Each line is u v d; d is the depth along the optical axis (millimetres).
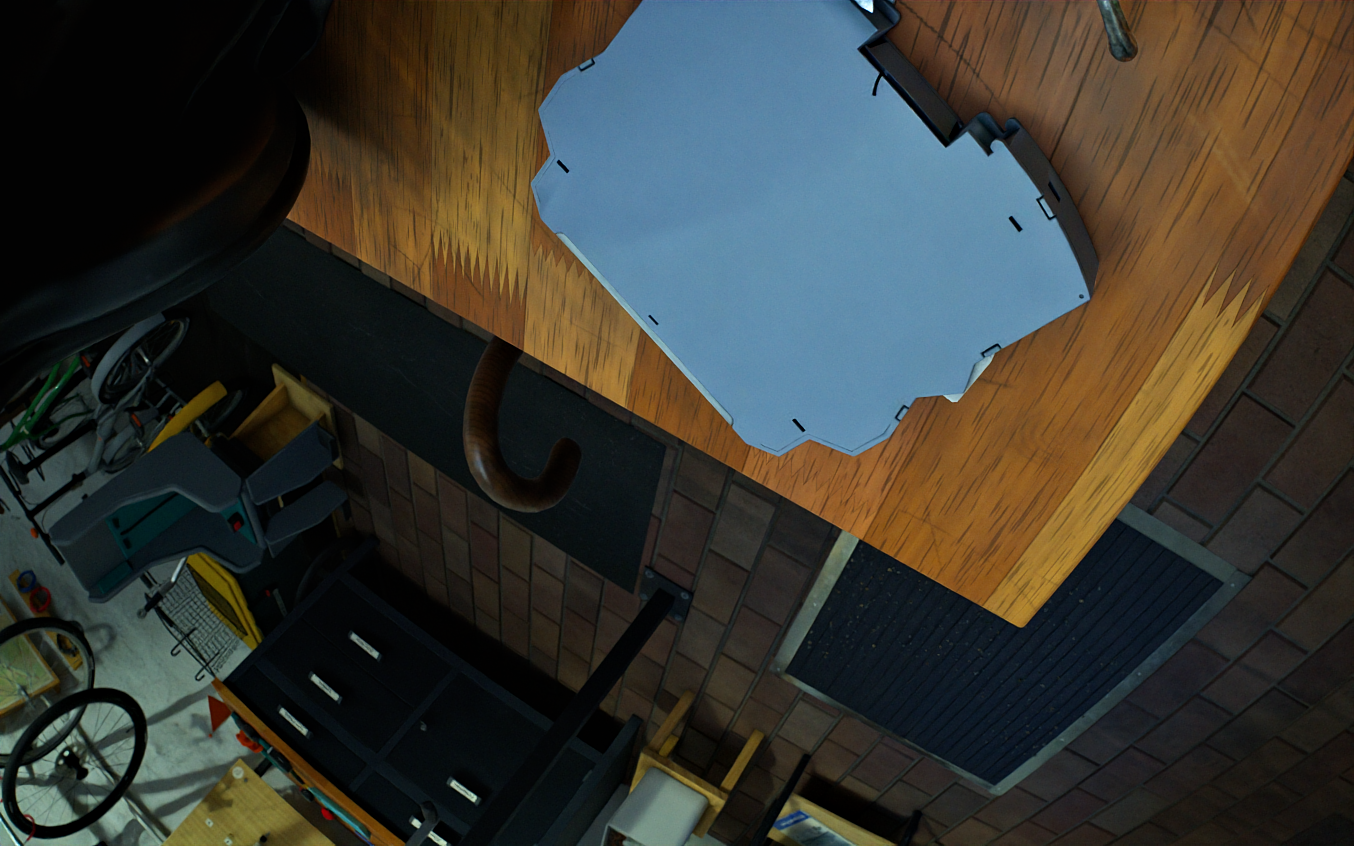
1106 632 1429
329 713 2404
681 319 207
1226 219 139
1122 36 100
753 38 153
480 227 251
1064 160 152
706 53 160
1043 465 198
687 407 251
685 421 255
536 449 2009
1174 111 133
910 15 150
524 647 2762
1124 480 187
